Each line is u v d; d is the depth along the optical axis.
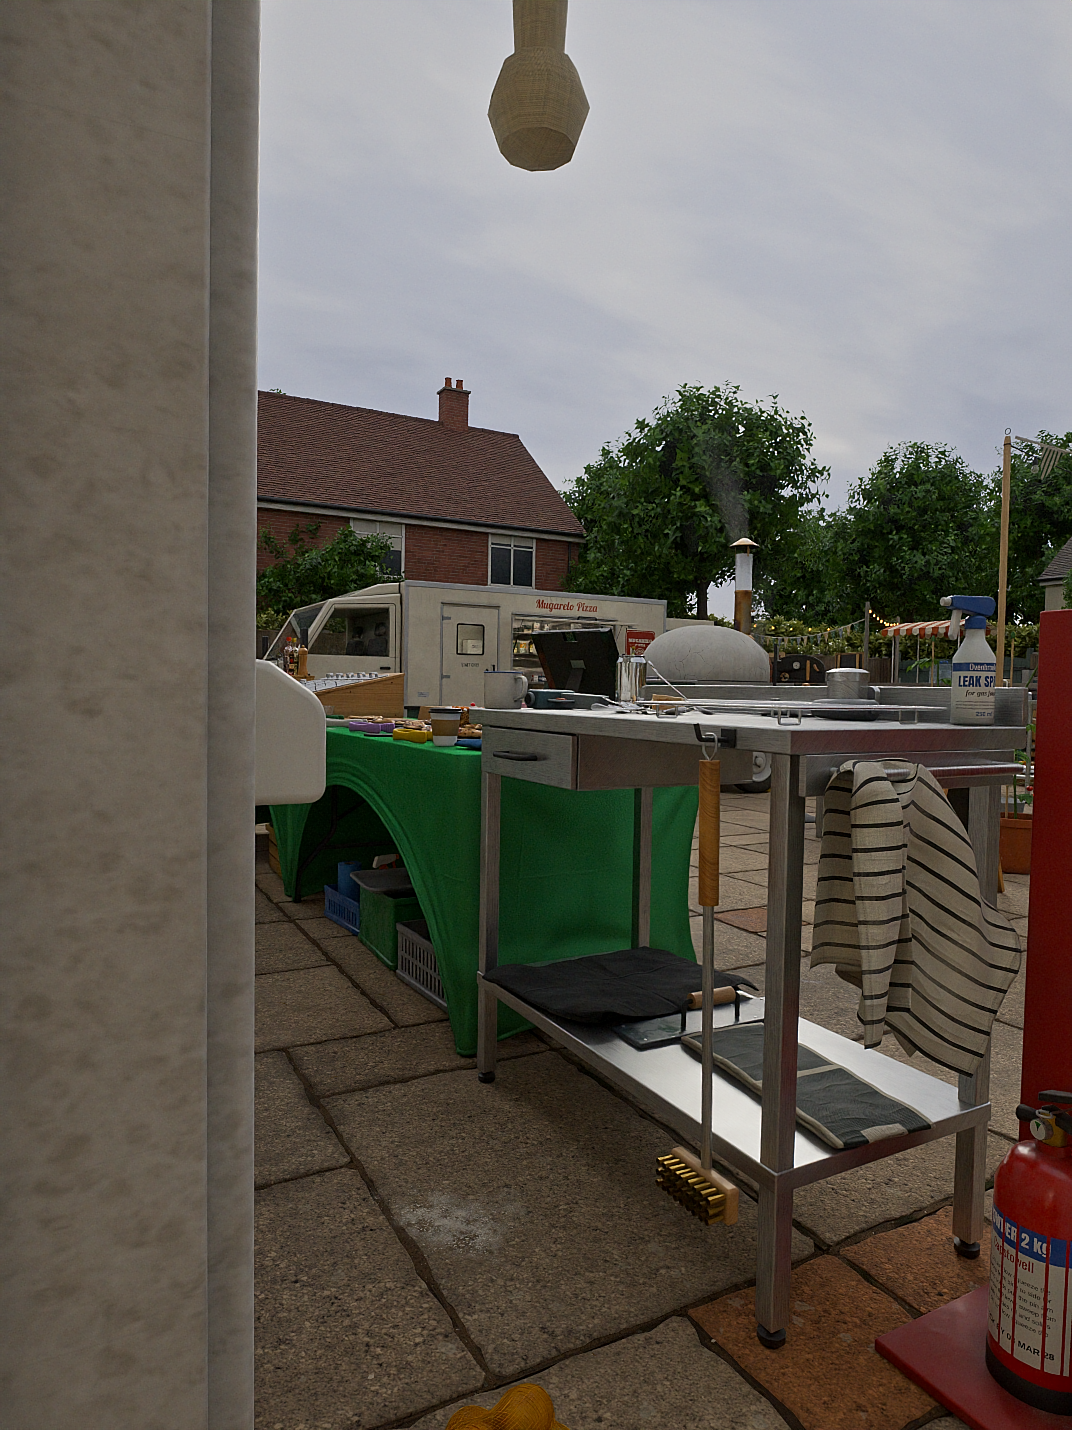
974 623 1.368
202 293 0.166
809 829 5.882
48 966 0.159
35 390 0.154
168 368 0.164
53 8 0.153
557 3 0.314
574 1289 1.323
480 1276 1.349
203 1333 0.175
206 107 0.165
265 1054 2.148
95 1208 0.164
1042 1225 1.079
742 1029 1.649
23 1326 0.159
